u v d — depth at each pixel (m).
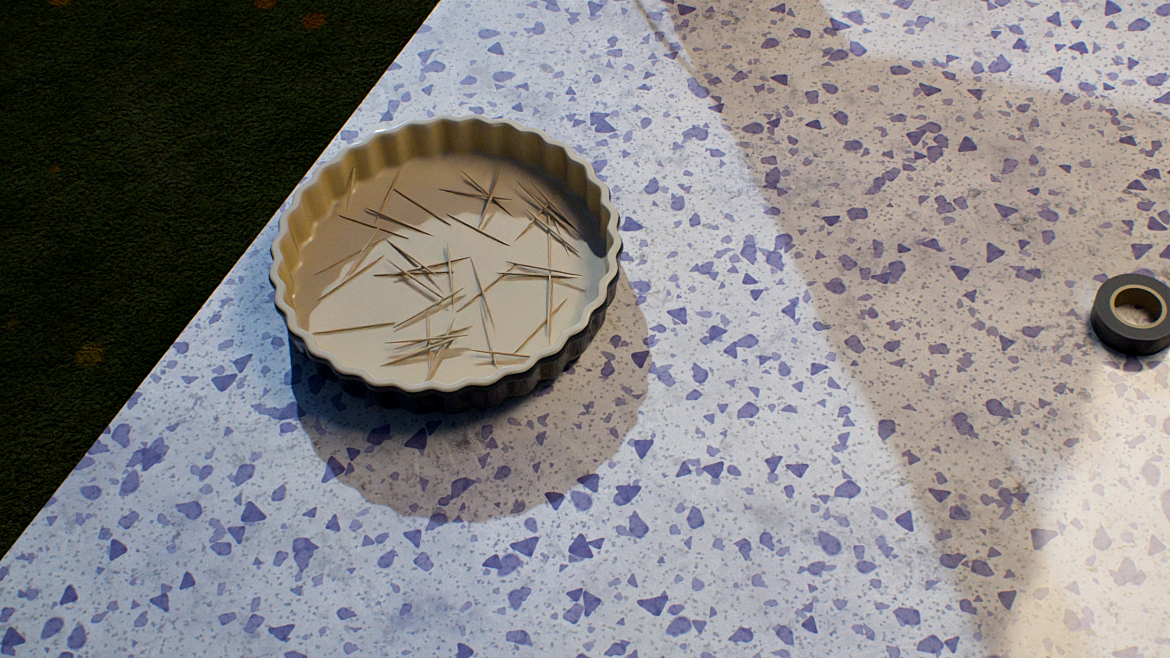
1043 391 1.189
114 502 1.168
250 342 1.251
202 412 1.213
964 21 1.432
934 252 1.274
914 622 1.081
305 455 1.185
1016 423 1.173
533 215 1.302
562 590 1.107
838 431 1.176
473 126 1.331
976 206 1.301
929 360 1.211
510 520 1.143
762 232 1.295
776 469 1.158
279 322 1.262
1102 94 1.370
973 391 1.192
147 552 1.142
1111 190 1.304
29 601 1.123
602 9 1.465
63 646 1.101
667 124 1.373
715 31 1.440
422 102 1.403
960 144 1.343
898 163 1.333
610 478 1.160
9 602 1.123
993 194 1.308
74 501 1.170
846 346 1.222
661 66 1.417
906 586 1.097
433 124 1.327
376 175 1.339
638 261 1.283
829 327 1.234
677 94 1.395
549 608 1.099
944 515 1.129
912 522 1.127
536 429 1.189
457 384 1.163
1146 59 1.392
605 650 1.079
